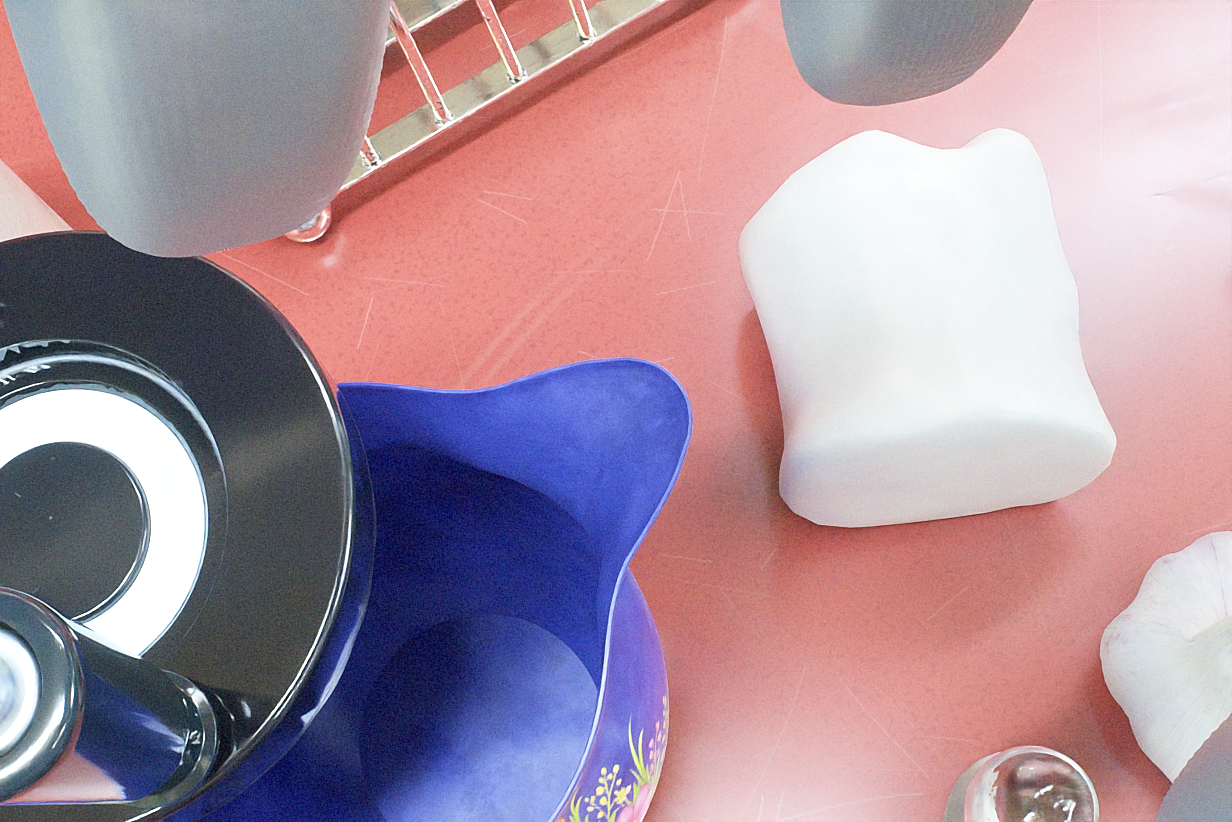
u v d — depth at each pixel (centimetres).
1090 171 40.0
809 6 12.0
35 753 16.7
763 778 36.0
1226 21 40.9
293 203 10.1
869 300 32.2
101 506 24.6
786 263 34.0
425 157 42.6
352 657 37.1
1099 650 35.9
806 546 37.7
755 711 36.5
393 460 32.2
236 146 9.4
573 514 28.8
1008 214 32.9
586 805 27.2
